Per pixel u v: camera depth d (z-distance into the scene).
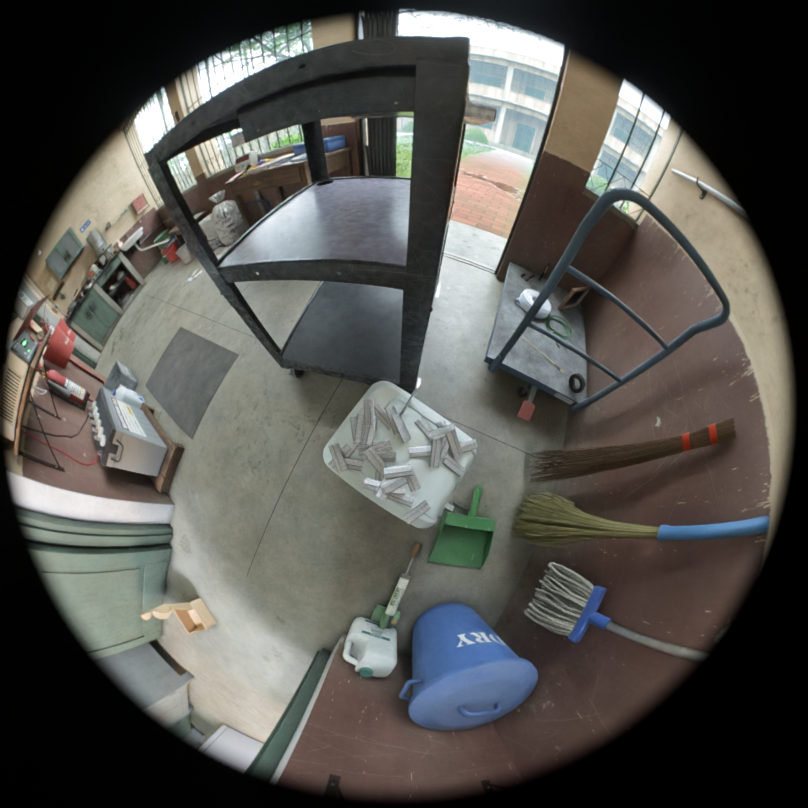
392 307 0.922
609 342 0.740
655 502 0.303
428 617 0.617
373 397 0.486
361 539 0.790
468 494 0.855
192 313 1.220
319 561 0.750
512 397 1.001
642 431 0.447
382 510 0.832
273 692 0.402
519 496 0.847
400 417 0.472
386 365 0.824
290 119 0.111
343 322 0.892
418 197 0.213
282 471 0.872
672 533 0.181
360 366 0.822
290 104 0.084
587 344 0.943
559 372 0.838
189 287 1.357
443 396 0.996
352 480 0.451
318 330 0.879
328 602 0.685
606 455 0.491
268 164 0.610
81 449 0.306
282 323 1.137
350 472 0.440
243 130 0.104
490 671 0.256
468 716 0.160
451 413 0.970
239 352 1.075
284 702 0.374
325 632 0.625
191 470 0.842
